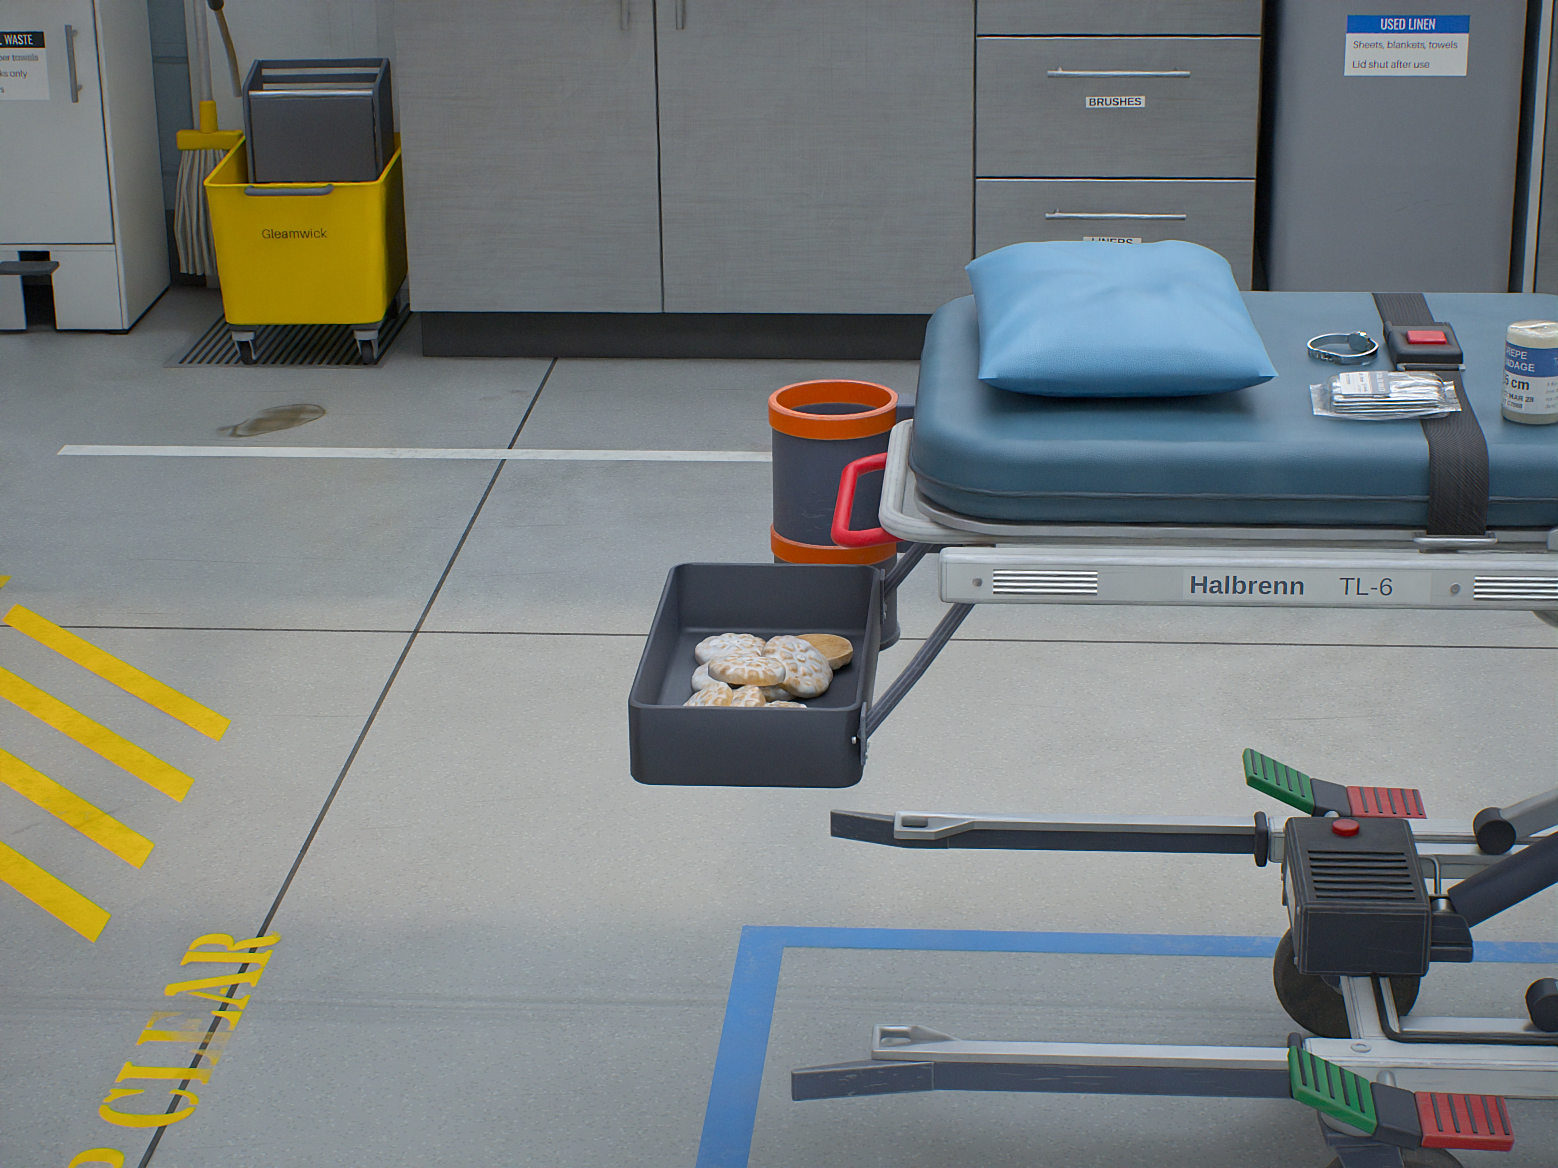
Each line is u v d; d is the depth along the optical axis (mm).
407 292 6124
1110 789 3859
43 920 3565
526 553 4699
